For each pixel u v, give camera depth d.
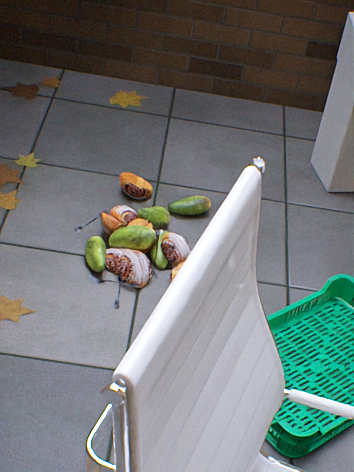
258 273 2.682
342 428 2.239
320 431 2.124
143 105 3.345
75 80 3.409
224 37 3.334
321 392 2.324
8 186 2.819
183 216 2.845
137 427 0.933
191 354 1.097
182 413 1.107
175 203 2.820
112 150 3.074
